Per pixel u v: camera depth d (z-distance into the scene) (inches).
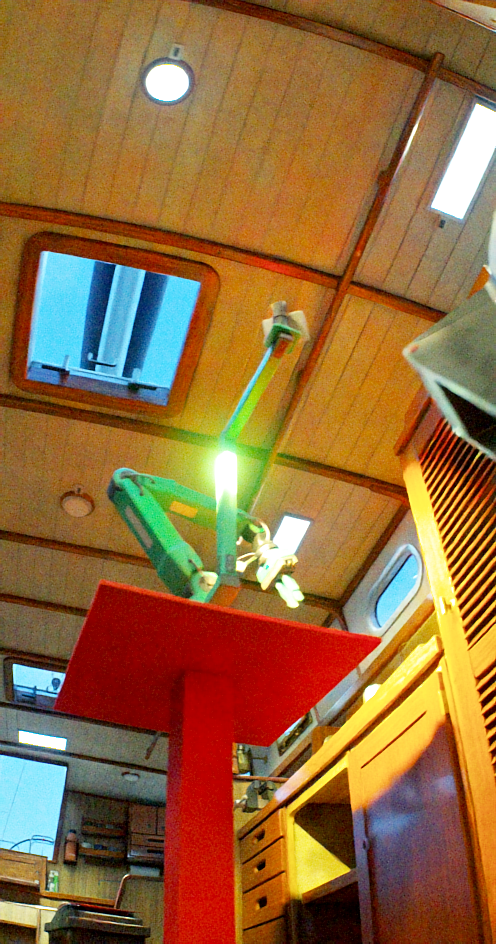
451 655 47.38
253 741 60.96
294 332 53.30
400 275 73.22
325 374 83.20
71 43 54.37
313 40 55.17
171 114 60.81
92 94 58.62
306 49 55.89
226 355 81.75
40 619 121.49
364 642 48.53
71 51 55.01
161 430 88.84
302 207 68.29
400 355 80.65
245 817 90.11
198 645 48.22
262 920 69.64
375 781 54.03
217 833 41.74
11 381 83.52
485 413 21.93
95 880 172.04
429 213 67.68
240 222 69.71
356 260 69.98
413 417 62.47
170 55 55.87
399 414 86.53
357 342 79.76
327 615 116.71
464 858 37.91
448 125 60.46
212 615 45.49
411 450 61.73
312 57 56.47
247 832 83.95
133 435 90.67
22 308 75.28
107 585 43.05
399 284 74.02
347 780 70.08
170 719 50.85
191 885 38.17
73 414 86.60
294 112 60.77
